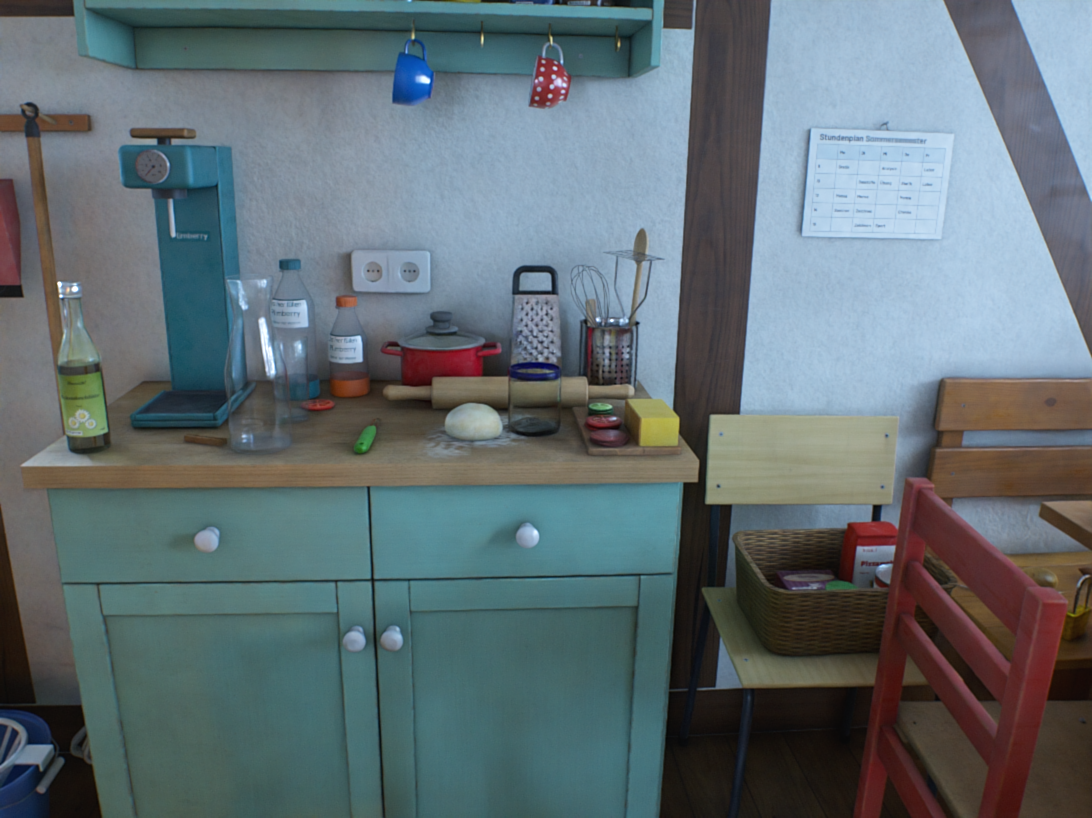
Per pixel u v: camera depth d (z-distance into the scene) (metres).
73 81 1.537
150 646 1.348
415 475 1.271
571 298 1.724
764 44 1.619
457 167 1.637
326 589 1.337
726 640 1.608
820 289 1.761
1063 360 1.849
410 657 1.382
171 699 1.377
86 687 1.350
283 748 1.418
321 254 1.660
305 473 1.256
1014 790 0.999
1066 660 1.535
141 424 1.388
